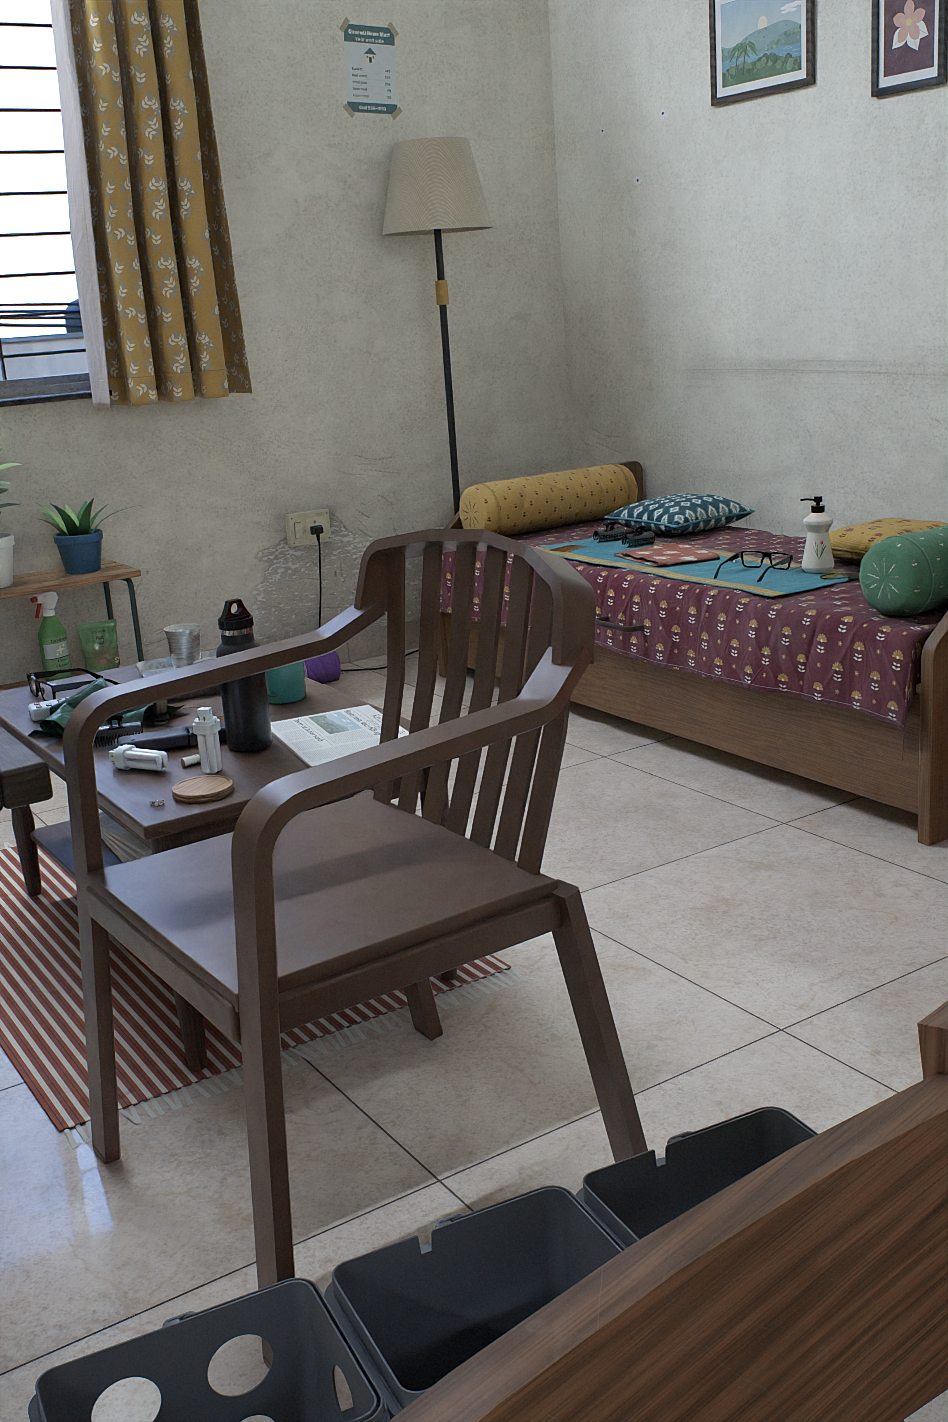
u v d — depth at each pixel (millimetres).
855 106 3554
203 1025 2129
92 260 3738
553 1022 2219
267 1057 1433
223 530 4224
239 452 4203
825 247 3729
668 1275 315
